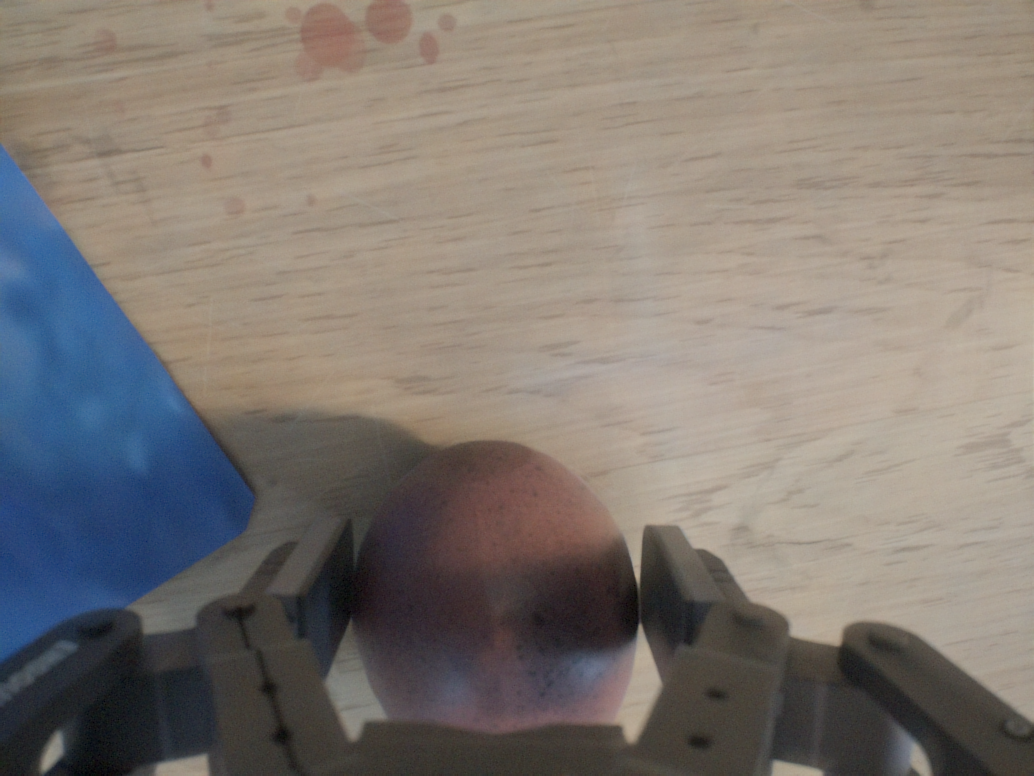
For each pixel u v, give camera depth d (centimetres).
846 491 19.3
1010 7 18.1
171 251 16.9
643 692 19.4
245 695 8.0
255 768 6.9
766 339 18.5
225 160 16.8
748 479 19.0
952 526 19.7
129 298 17.0
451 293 17.7
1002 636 20.3
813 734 10.5
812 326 18.6
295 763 7.0
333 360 17.6
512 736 8.6
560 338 18.0
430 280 17.6
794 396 18.8
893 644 10.3
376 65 16.8
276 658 8.7
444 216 17.4
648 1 17.2
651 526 15.0
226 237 17.0
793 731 10.6
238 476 17.5
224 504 17.5
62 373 16.7
